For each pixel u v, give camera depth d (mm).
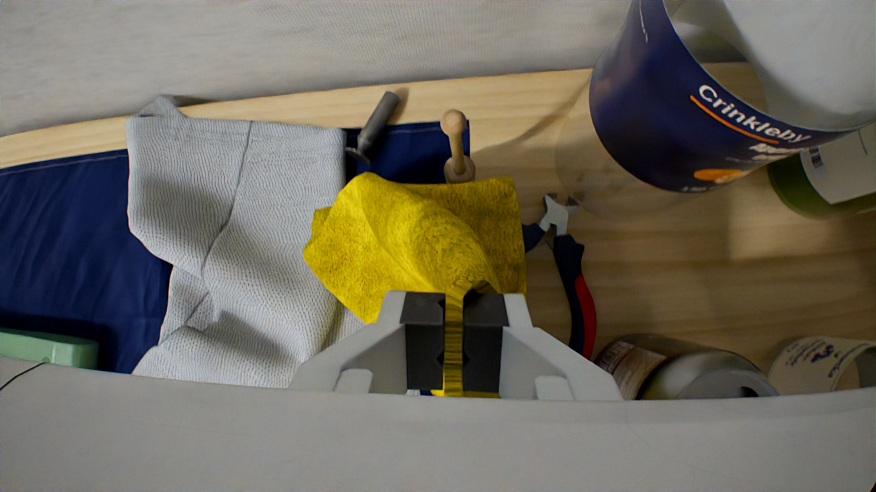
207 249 285
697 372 175
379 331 90
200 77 327
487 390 98
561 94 311
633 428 53
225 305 297
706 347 191
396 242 182
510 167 307
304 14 261
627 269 289
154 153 320
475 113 315
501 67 338
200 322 304
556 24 283
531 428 54
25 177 349
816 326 270
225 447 51
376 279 287
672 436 51
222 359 276
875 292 267
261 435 53
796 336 271
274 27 272
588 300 277
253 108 334
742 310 277
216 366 277
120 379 63
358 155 302
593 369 76
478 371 97
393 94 310
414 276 190
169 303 299
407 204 187
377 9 261
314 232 291
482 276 108
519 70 344
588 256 293
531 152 307
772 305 275
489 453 50
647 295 285
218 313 304
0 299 335
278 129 326
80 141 348
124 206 333
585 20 278
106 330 320
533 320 291
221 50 293
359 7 258
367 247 284
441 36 293
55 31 247
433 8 262
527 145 308
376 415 56
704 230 287
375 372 87
